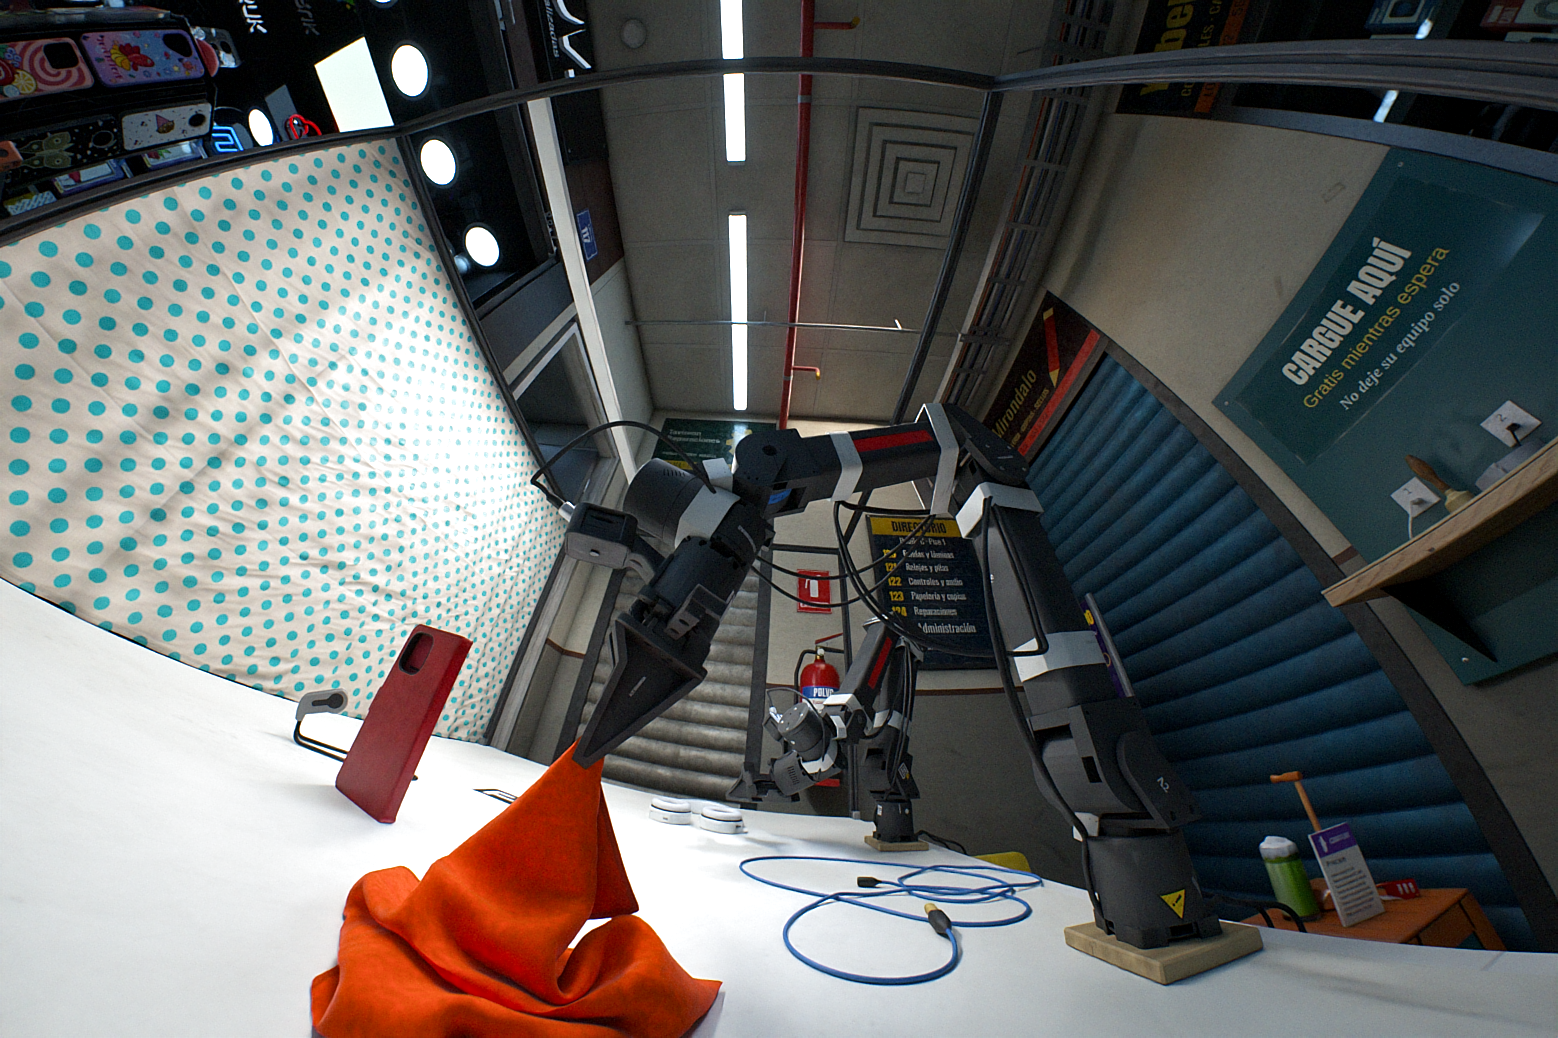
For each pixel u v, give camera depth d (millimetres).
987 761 944
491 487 914
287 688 380
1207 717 587
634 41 1104
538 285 1111
